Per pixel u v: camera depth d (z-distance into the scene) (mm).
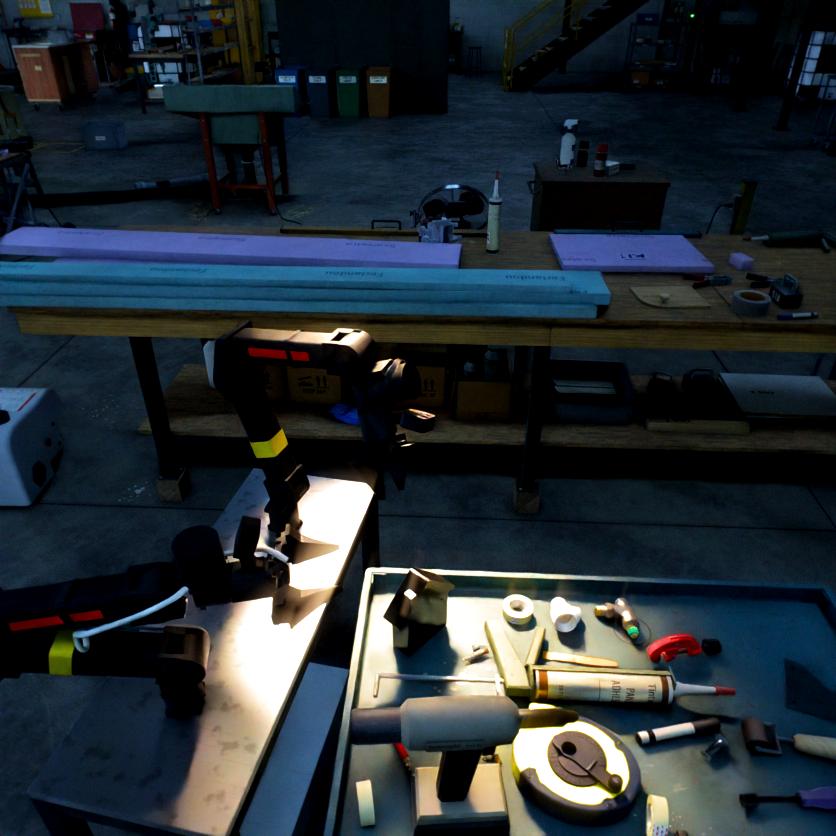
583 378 3110
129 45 17097
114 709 1076
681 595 1307
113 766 998
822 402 2887
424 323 2269
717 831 946
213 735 1039
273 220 6247
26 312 2324
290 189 7196
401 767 1024
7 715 2011
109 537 2659
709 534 2675
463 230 2958
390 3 10736
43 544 2625
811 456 3118
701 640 1222
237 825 956
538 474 3003
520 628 1245
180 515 2769
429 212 5312
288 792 1498
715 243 2869
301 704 1681
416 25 10880
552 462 3078
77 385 3669
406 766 1014
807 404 2873
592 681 1088
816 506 2819
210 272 2291
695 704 1114
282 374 2888
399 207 6614
